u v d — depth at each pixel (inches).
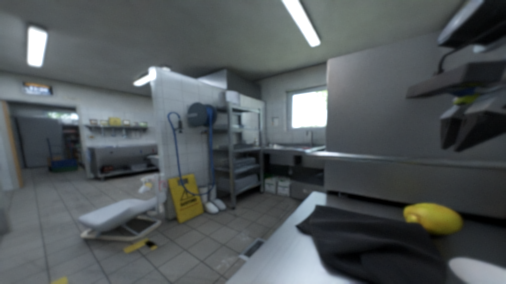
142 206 51.58
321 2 51.04
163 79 59.76
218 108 76.80
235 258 43.88
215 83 96.01
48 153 188.50
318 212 15.31
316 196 20.51
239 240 51.43
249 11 54.40
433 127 15.35
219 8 52.99
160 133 60.19
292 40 71.26
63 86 118.73
